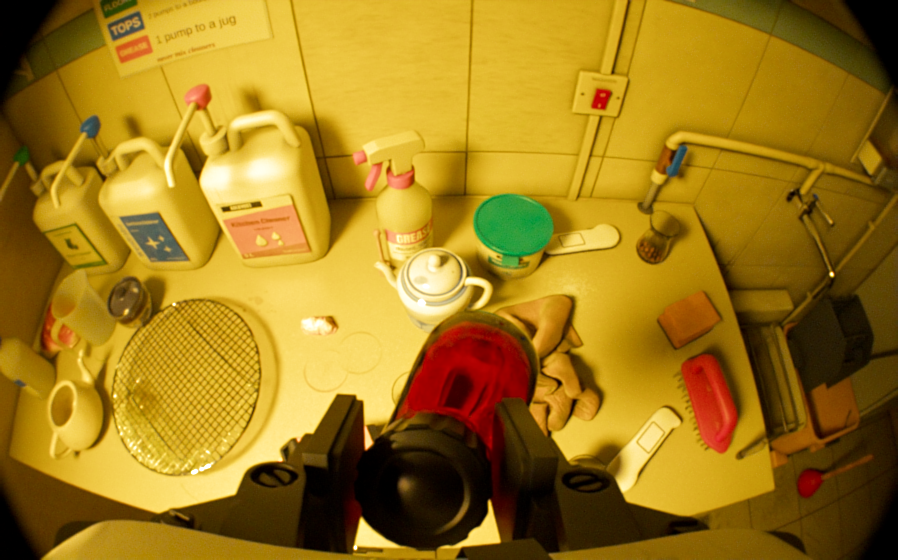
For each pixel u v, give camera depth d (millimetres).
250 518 57
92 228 639
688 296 677
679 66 571
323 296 719
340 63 585
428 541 90
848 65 469
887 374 958
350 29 536
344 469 85
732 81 576
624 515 61
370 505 91
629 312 707
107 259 708
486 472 92
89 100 538
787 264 1037
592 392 601
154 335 672
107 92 538
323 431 88
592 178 800
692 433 591
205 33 497
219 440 581
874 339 1050
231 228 648
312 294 721
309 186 639
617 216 822
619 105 641
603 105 637
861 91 506
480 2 508
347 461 89
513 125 699
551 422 591
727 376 640
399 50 573
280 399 622
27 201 619
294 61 571
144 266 754
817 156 683
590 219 815
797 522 1183
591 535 57
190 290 724
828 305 1054
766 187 786
